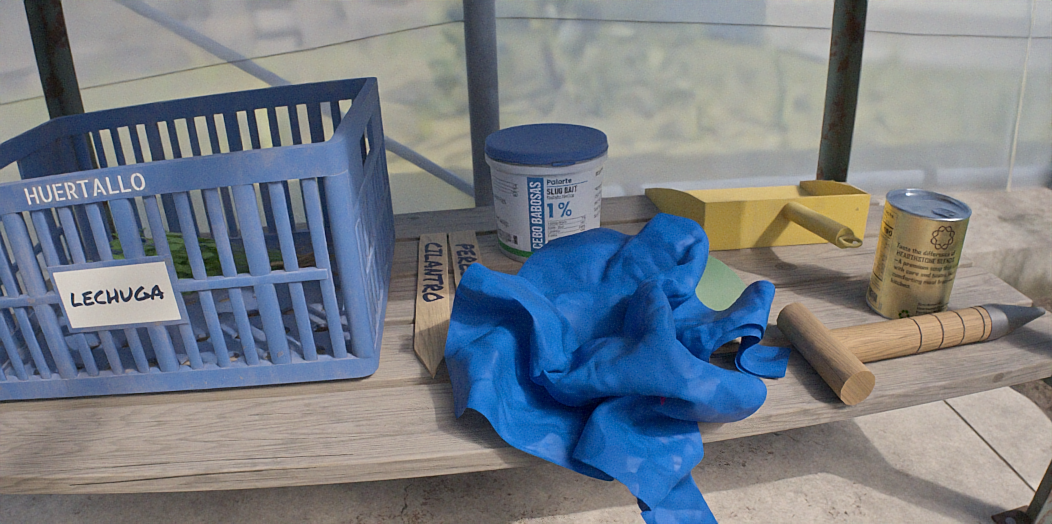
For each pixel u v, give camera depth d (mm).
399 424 481
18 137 589
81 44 1075
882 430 756
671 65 1268
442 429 475
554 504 690
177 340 587
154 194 438
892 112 1368
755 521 647
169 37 1103
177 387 509
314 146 439
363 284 497
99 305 469
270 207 753
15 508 667
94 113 671
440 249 754
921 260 540
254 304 648
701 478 712
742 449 750
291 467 441
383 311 605
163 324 483
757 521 647
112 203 437
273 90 691
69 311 467
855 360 472
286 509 688
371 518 677
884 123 1379
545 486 715
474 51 1160
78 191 428
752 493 684
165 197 728
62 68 761
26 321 468
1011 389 807
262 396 529
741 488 692
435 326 599
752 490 688
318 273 481
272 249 696
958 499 638
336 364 516
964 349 526
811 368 519
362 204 541
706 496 686
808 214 663
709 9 1212
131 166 431
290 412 496
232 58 1146
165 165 430
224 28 1113
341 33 1156
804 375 511
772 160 1395
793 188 911
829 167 960
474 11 1119
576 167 664
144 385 504
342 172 455
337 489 717
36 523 648
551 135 720
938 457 702
